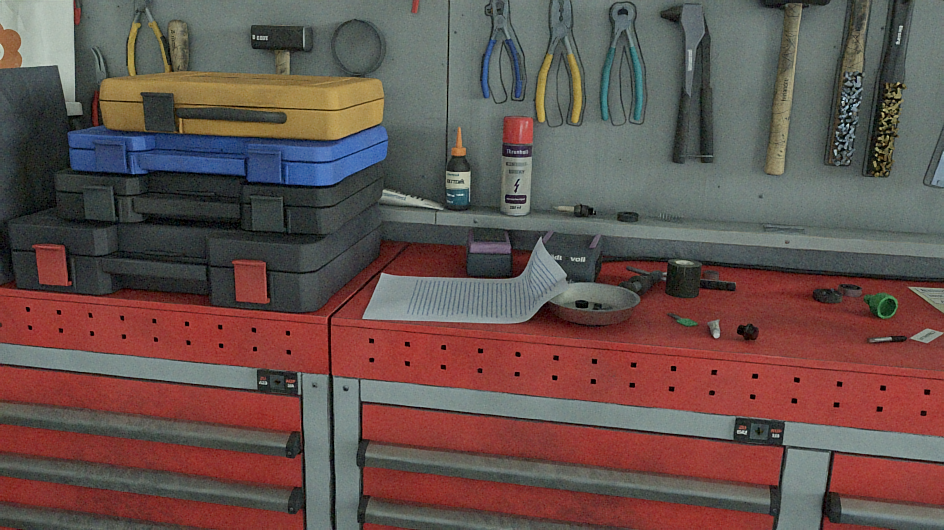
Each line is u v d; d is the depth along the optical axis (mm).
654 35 1403
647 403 1124
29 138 1319
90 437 1303
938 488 1081
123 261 1217
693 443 1126
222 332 1214
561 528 1177
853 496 1100
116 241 1248
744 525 1143
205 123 1205
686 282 1292
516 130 1418
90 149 1229
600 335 1133
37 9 1477
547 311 1223
